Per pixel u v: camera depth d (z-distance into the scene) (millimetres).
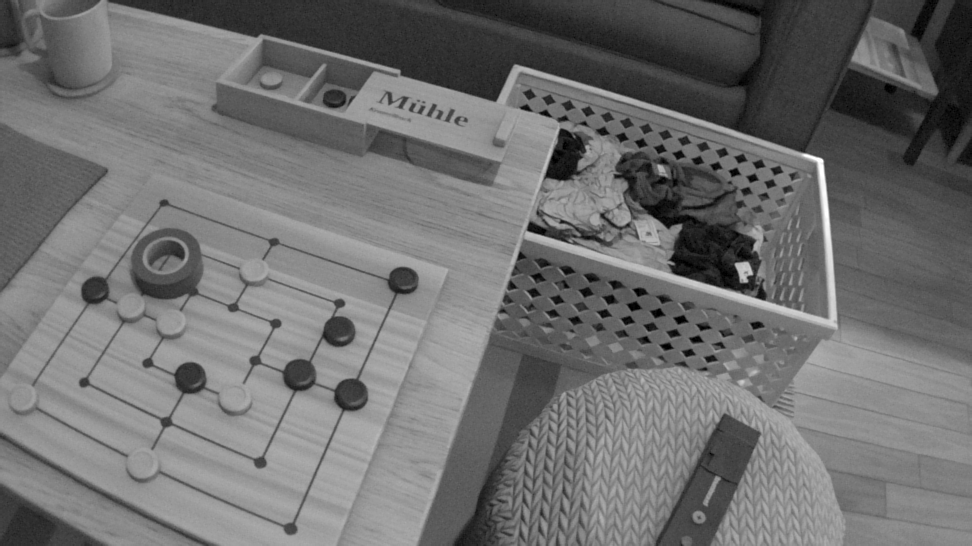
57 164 671
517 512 680
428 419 569
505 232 726
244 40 877
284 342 579
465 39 1330
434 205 734
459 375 603
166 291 576
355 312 614
